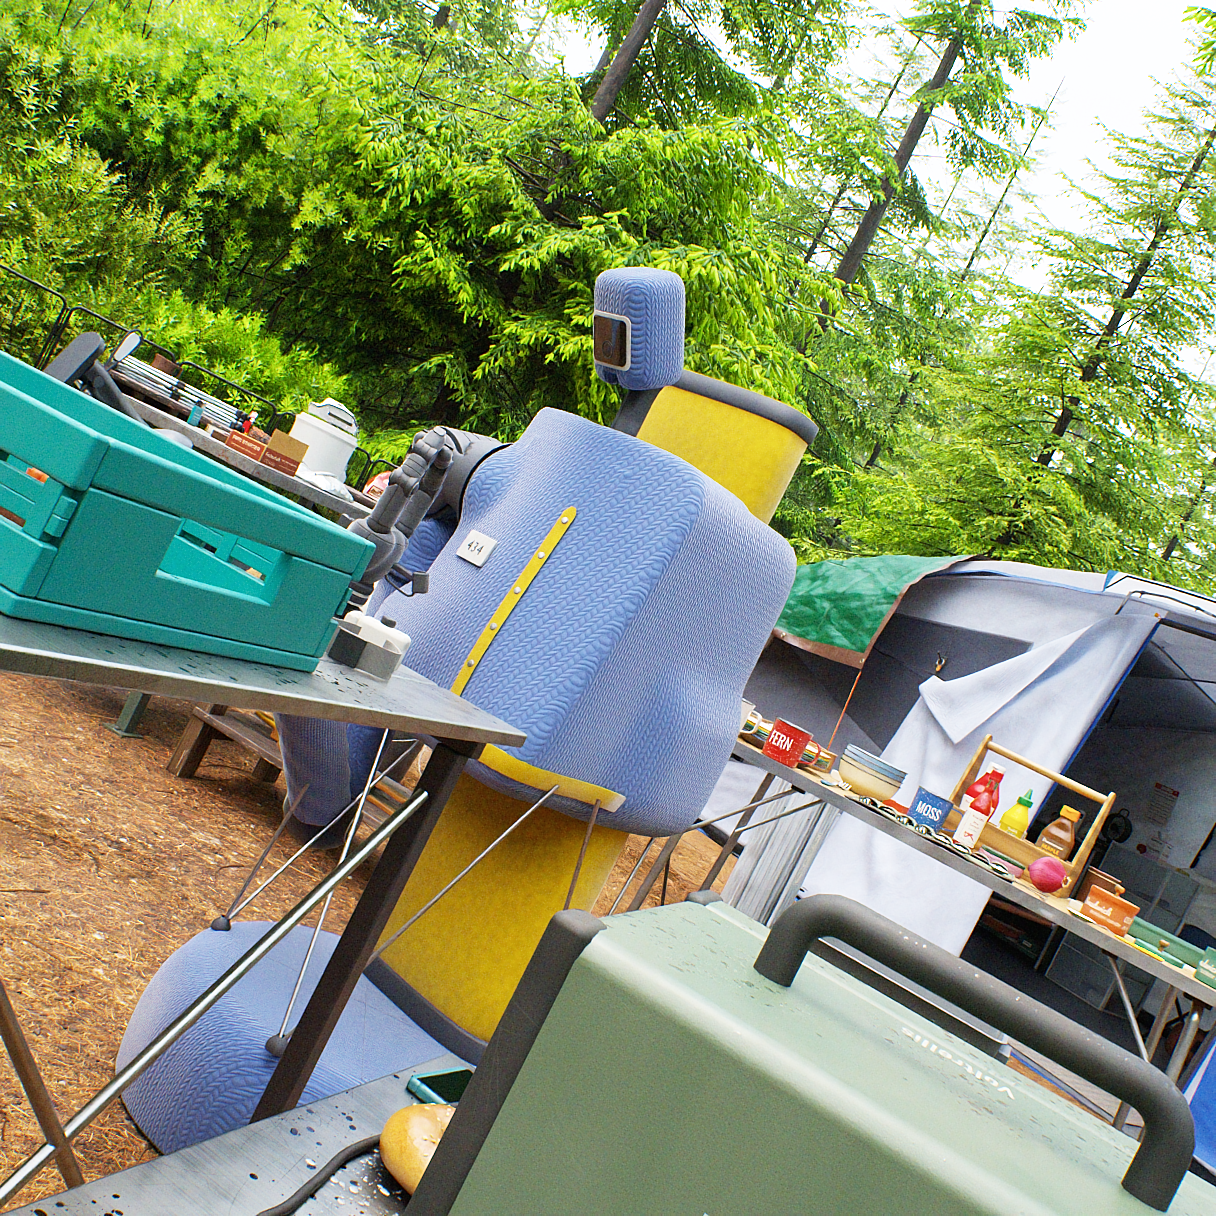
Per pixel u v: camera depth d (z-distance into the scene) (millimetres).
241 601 771
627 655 1584
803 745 2589
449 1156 571
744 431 1770
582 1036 561
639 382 1652
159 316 10797
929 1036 710
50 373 1028
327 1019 1072
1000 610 5793
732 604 1708
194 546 910
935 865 5299
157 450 931
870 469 19535
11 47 11155
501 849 1797
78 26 11454
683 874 4965
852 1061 572
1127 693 7376
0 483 632
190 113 11245
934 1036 711
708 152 11304
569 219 12575
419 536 1810
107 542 651
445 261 11072
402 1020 1778
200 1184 695
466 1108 572
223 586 898
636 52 12601
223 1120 1506
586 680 1552
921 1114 543
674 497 1596
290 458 3315
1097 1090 4705
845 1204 515
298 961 1803
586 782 1624
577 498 1633
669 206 12142
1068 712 5225
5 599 617
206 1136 1507
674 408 1848
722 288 10673
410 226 11328
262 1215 681
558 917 573
